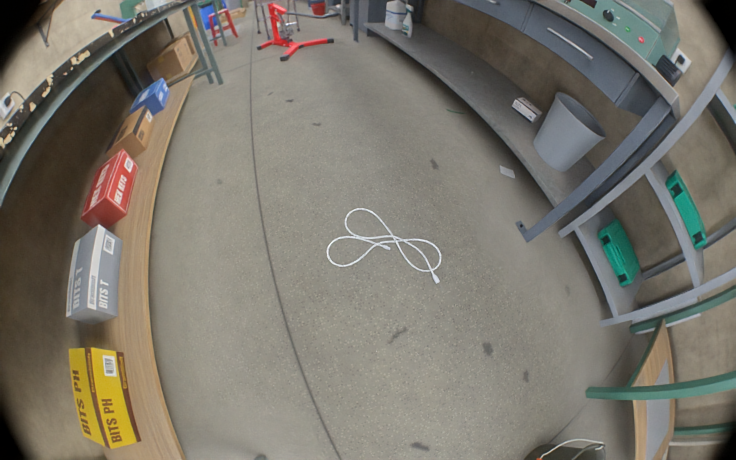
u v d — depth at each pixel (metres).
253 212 0.832
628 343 0.630
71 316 0.292
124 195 0.589
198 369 0.578
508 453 0.495
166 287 0.682
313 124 1.053
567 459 0.317
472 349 0.663
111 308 0.420
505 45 1.033
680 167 0.339
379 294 0.730
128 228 0.574
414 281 0.752
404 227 0.832
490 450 0.508
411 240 0.812
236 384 0.577
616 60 0.229
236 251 0.763
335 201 0.865
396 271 0.763
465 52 1.275
